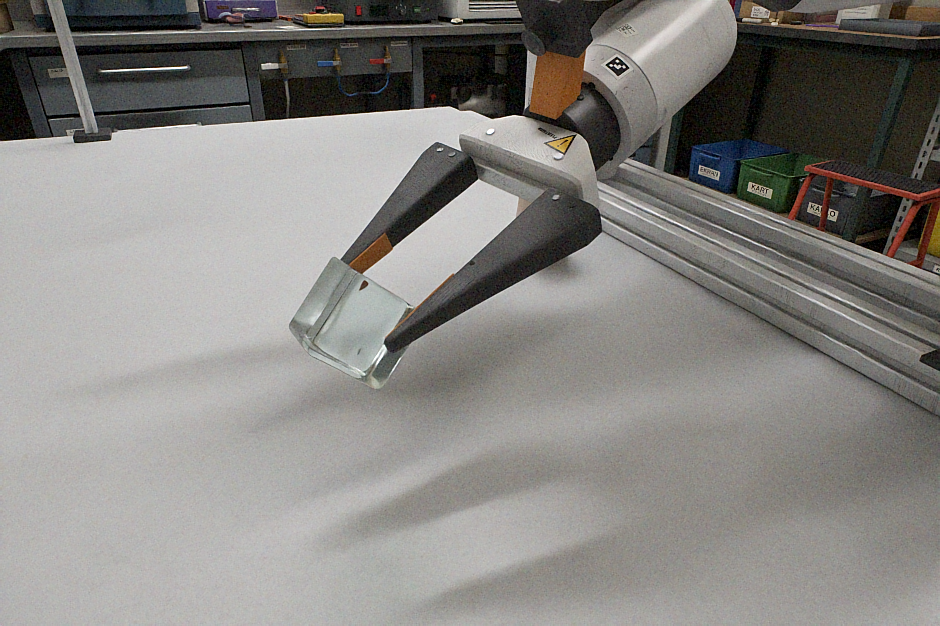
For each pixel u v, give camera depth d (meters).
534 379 0.485
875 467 0.402
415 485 0.383
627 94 0.378
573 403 0.459
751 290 0.586
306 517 0.360
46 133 1.828
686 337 0.544
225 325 0.553
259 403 0.454
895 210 2.477
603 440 0.423
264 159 1.040
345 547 0.341
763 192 2.698
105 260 0.673
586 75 0.380
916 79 2.506
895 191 1.838
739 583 0.324
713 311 0.587
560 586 0.321
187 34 1.852
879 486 0.387
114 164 1.002
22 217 0.785
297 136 1.187
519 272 0.336
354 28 2.056
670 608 0.311
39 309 0.575
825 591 0.321
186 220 0.783
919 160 2.185
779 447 0.418
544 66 0.371
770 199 2.675
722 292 0.610
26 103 1.775
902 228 1.839
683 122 3.647
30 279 0.630
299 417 0.440
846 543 0.348
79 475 0.387
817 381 0.487
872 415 0.450
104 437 0.419
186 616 0.304
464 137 0.403
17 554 0.335
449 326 0.556
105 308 0.578
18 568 0.327
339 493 0.377
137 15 1.841
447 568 0.330
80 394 0.461
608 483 0.387
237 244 0.716
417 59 2.226
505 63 3.059
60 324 0.551
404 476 0.390
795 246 0.652
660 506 0.371
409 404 0.455
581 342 0.535
